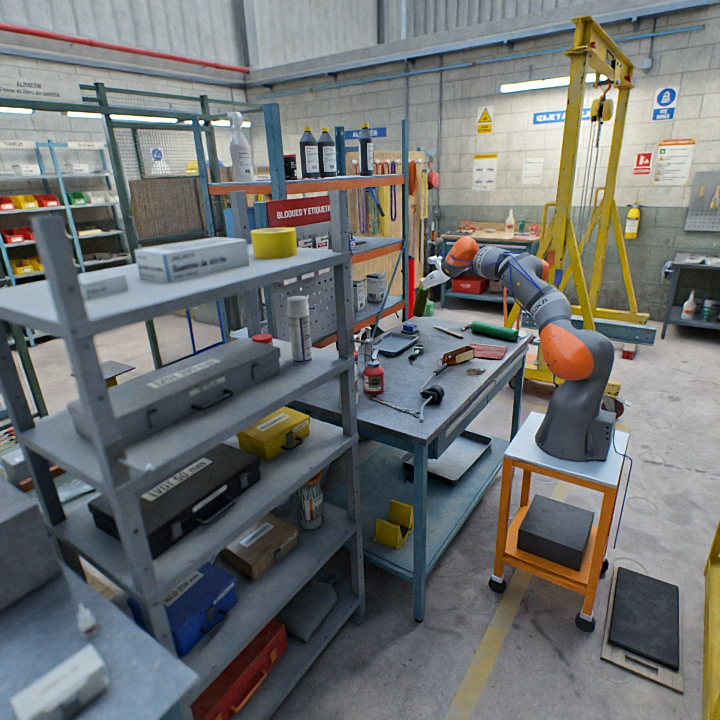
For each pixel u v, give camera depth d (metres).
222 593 1.350
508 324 3.478
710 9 4.196
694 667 1.669
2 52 4.800
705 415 3.286
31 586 1.008
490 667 1.696
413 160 4.638
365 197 4.197
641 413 3.344
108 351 4.962
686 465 2.762
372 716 1.559
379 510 2.168
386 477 2.398
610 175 4.329
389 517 2.078
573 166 2.907
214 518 1.198
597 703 1.570
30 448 1.110
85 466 0.983
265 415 1.213
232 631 1.331
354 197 4.064
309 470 1.419
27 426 1.135
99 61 5.594
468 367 2.047
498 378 2.046
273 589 1.460
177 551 1.132
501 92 5.352
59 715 0.757
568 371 1.581
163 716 0.814
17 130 5.061
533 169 5.421
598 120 3.524
